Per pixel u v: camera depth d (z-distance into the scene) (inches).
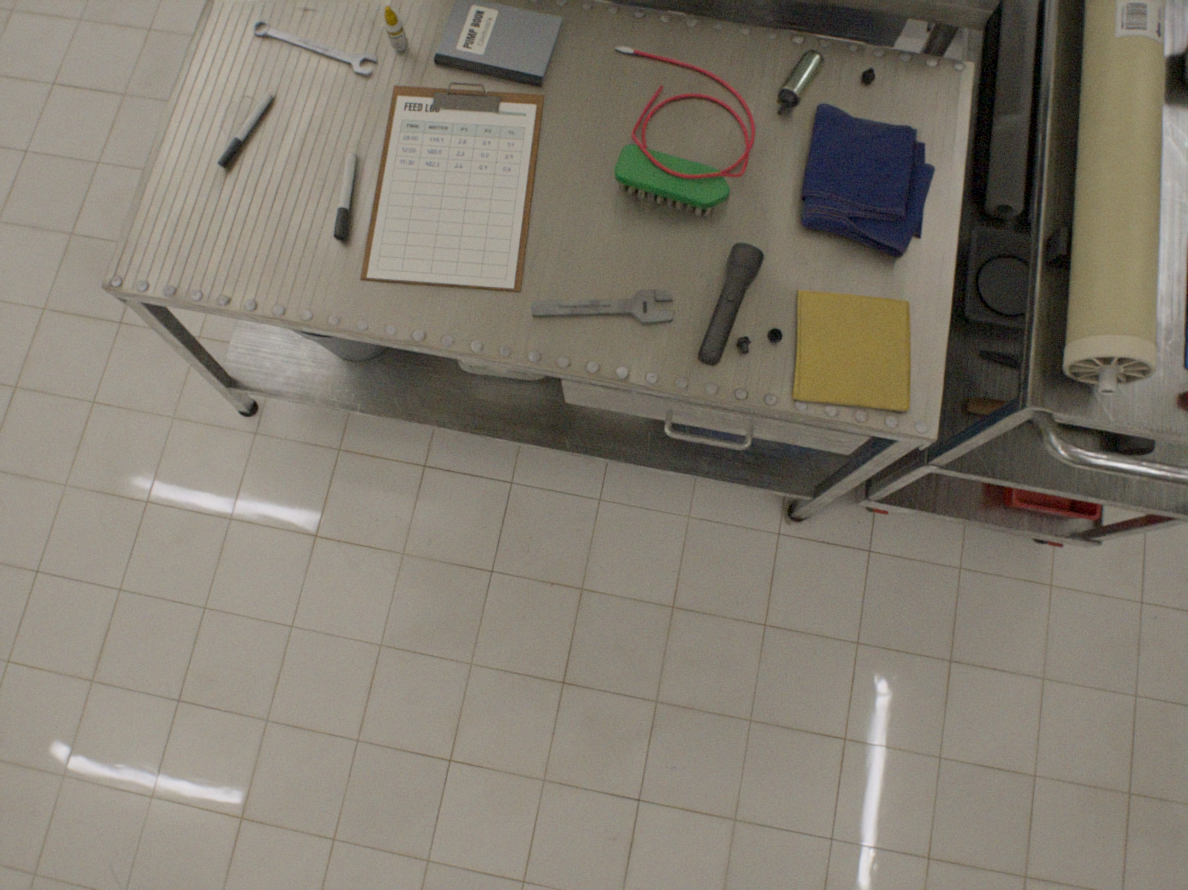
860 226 45.47
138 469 75.13
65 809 68.61
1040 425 39.91
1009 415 42.52
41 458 75.48
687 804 68.22
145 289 45.75
